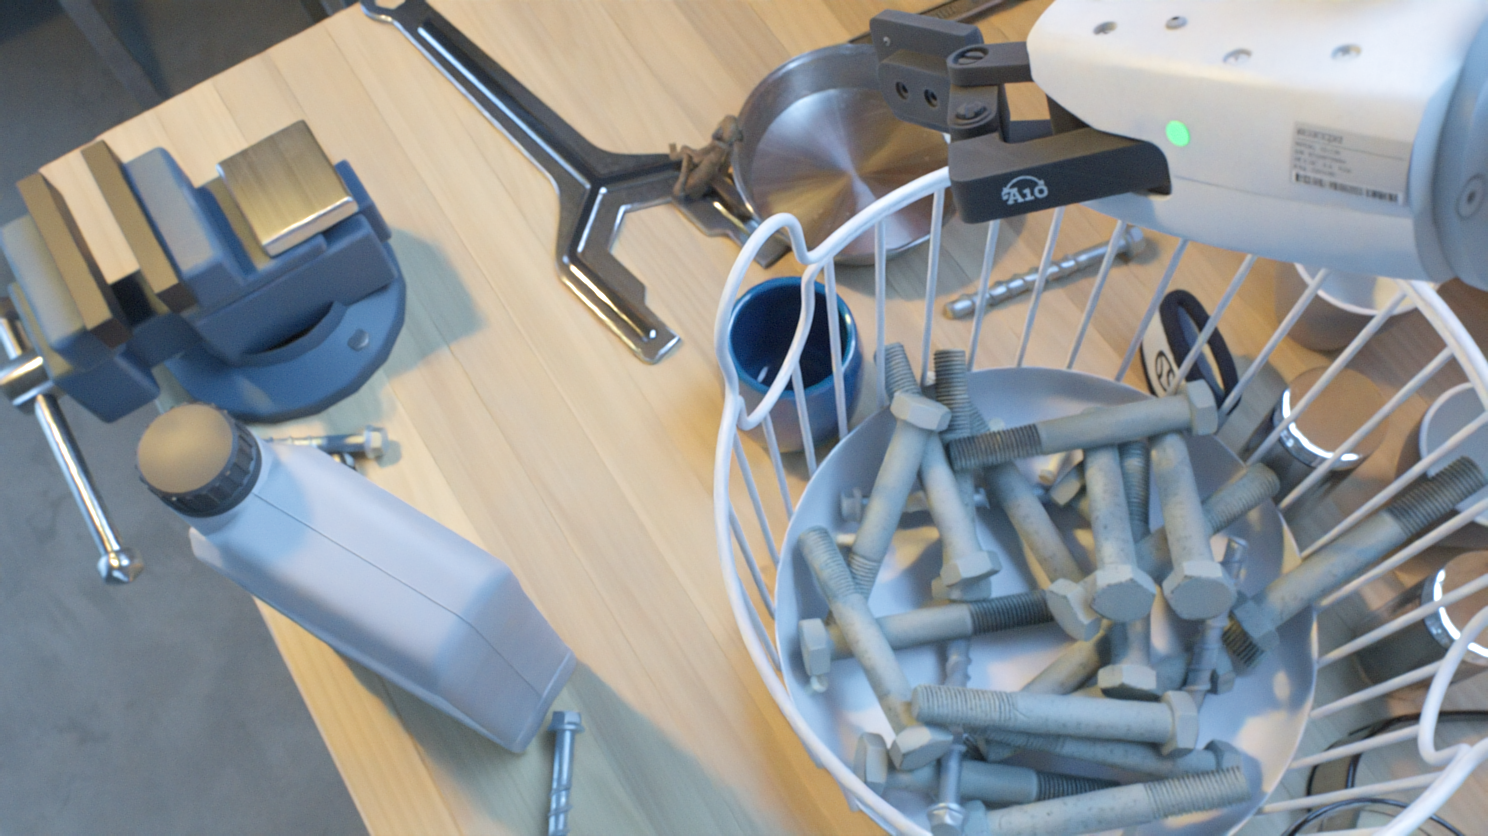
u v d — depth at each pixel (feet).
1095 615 2.163
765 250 2.736
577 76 2.947
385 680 2.461
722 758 2.376
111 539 2.365
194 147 2.928
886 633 2.318
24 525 5.793
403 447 2.634
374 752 2.413
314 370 2.631
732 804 2.345
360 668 2.472
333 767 5.333
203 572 5.669
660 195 2.799
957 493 2.331
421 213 2.835
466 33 3.007
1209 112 0.913
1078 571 2.360
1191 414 2.301
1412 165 0.828
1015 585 2.442
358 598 1.783
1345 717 2.348
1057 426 2.319
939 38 1.166
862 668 2.241
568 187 2.818
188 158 2.918
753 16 2.983
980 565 2.268
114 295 2.488
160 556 5.707
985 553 2.274
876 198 2.746
